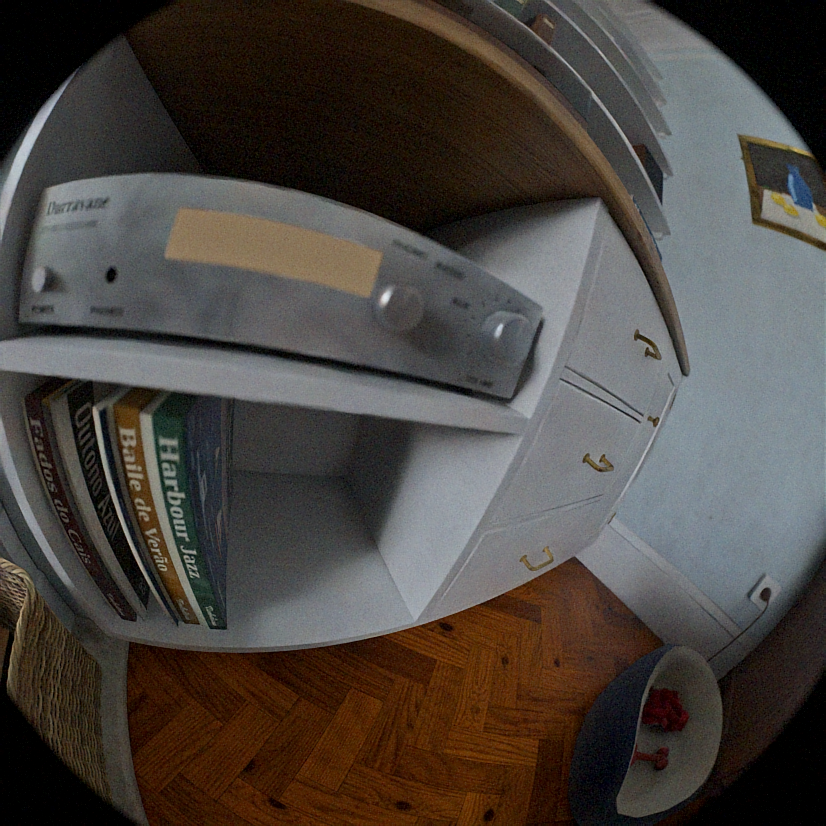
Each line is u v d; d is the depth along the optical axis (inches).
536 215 9.62
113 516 6.70
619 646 17.21
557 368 9.39
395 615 14.73
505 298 7.88
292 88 4.14
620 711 7.50
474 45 2.13
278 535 17.59
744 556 11.72
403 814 3.94
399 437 18.78
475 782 6.25
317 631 12.04
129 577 7.03
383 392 6.78
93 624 5.64
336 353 6.53
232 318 5.04
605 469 13.61
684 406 21.99
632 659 15.26
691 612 15.15
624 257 8.65
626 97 8.82
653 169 15.97
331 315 6.05
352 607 14.39
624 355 11.77
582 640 18.39
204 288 4.44
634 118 11.39
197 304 4.51
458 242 14.88
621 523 27.41
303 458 24.73
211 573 8.58
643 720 7.10
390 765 7.28
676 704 6.79
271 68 2.83
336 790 4.94
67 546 4.12
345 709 10.45
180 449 5.88
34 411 2.62
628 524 26.80
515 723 10.64
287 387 5.68
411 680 13.60
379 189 13.10
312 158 9.85
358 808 4.01
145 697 4.82
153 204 2.85
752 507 12.37
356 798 4.67
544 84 3.84
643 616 20.59
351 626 13.09
